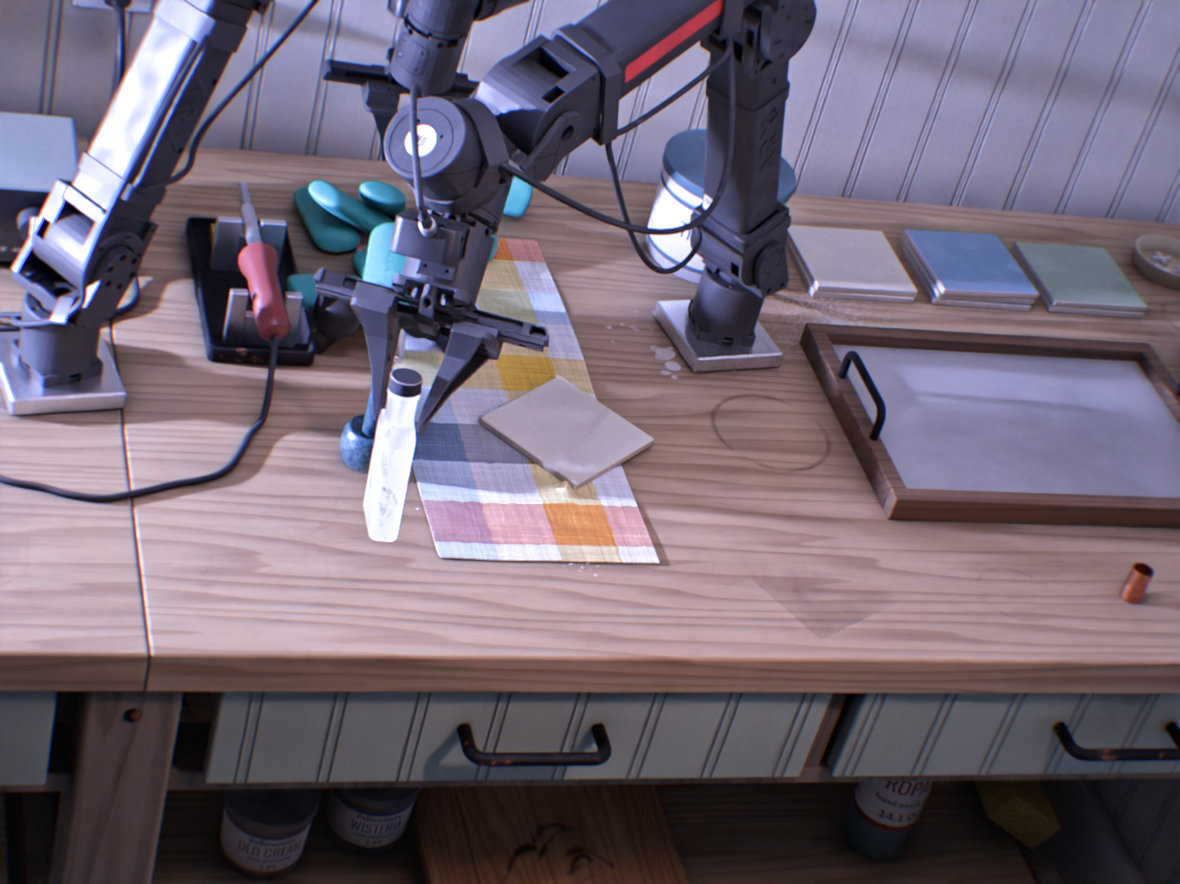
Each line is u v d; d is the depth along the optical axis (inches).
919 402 80.91
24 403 69.10
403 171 61.20
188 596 64.73
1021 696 74.08
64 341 68.95
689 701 70.50
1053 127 94.33
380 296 62.78
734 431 77.63
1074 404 83.24
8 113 76.66
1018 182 95.76
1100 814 106.38
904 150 93.31
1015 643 71.86
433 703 67.92
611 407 77.07
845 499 75.96
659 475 74.61
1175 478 80.83
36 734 64.96
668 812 99.25
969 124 93.23
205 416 71.52
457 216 63.02
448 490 71.24
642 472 74.52
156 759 66.83
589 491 72.90
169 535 66.62
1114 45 92.38
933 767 75.37
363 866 92.72
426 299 62.78
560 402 75.95
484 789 95.58
